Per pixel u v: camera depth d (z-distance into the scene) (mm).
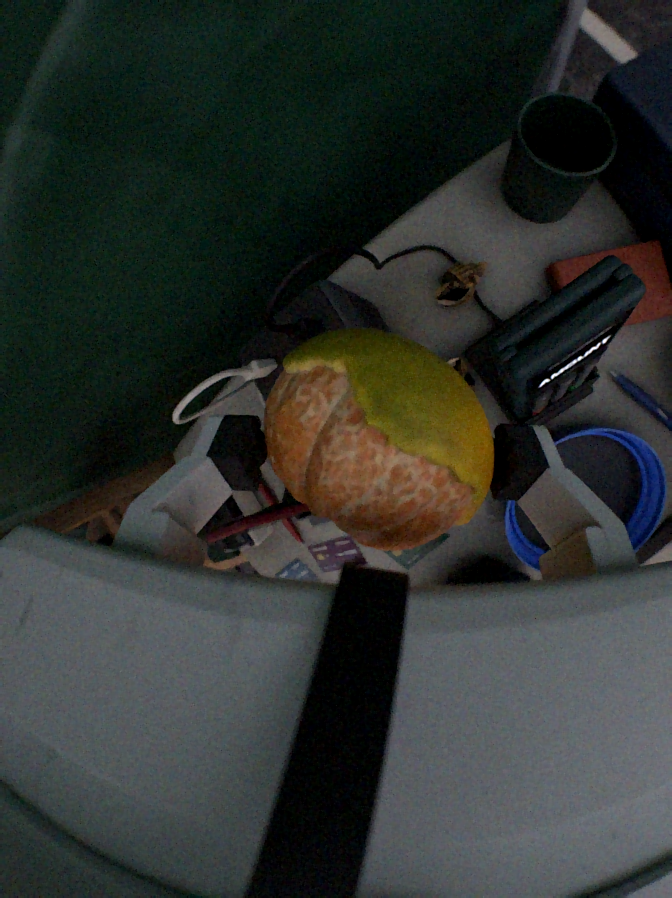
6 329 159
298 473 66
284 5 70
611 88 67
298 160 229
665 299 145
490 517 302
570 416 235
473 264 204
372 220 428
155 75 81
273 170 224
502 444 73
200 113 125
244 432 74
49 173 94
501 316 230
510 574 288
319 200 308
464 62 157
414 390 53
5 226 98
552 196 139
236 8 63
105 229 168
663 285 142
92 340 275
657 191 101
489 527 306
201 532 803
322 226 372
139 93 87
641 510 218
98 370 335
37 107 54
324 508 64
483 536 313
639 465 211
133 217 179
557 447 247
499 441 74
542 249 192
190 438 439
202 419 413
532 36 121
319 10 80
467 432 56
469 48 138
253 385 356
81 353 277
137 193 162
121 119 96
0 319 146
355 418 56
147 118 107
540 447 66
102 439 506
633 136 84
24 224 108
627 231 153
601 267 81
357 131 222
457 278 209
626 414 210
